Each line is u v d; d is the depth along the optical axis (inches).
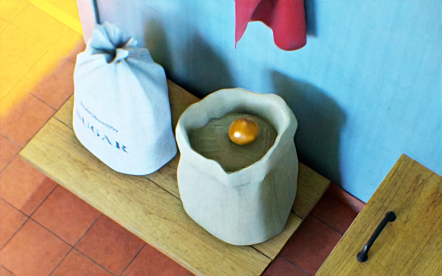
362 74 86.68
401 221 74.15
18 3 117.31
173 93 108.16
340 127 96.42
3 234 105.43
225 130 92.45
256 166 88.11
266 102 91.98
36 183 108.04
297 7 80.88
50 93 112.66
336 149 100.48
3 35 115.41
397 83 84.57
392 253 73.06
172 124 106.60
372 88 87.51
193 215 100.64
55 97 112.48
